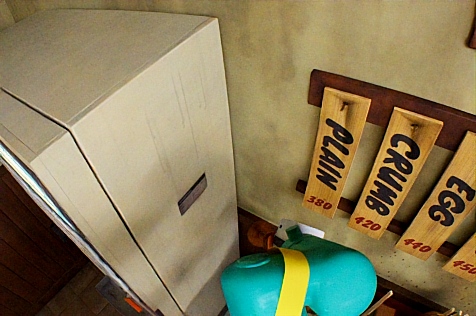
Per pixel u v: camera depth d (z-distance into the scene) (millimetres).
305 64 428
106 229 429
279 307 233
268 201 732
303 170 576
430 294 500
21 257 1518
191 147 525
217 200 692
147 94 398
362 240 570
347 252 243
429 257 453
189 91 466
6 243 1419
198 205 624
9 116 387
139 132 411
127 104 377
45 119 356
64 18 678
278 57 454
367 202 463
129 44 455
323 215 566
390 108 351
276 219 759
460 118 282
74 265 1846
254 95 544
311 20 375
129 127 393
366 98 368
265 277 245
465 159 295
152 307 644
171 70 418
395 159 379
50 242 1647
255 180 714
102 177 386
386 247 528
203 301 916
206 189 627
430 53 284
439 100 305
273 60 465
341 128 422
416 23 277
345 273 233
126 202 440
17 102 412
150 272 575
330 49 383
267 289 239
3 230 1384
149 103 407
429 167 366
